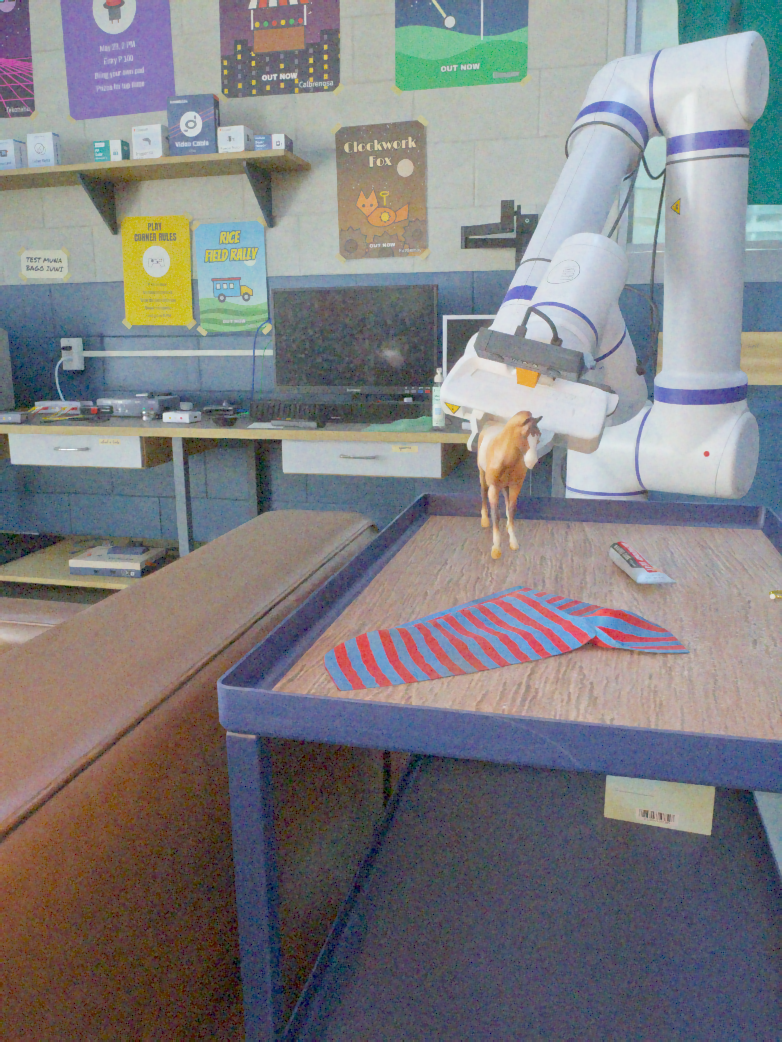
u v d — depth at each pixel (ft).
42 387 10.518
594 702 1.734
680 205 4.455
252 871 1.725
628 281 8.576
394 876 2.898
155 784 1.711
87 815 1.504
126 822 1.606
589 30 8.141
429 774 3.572
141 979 1.684
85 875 1.484
